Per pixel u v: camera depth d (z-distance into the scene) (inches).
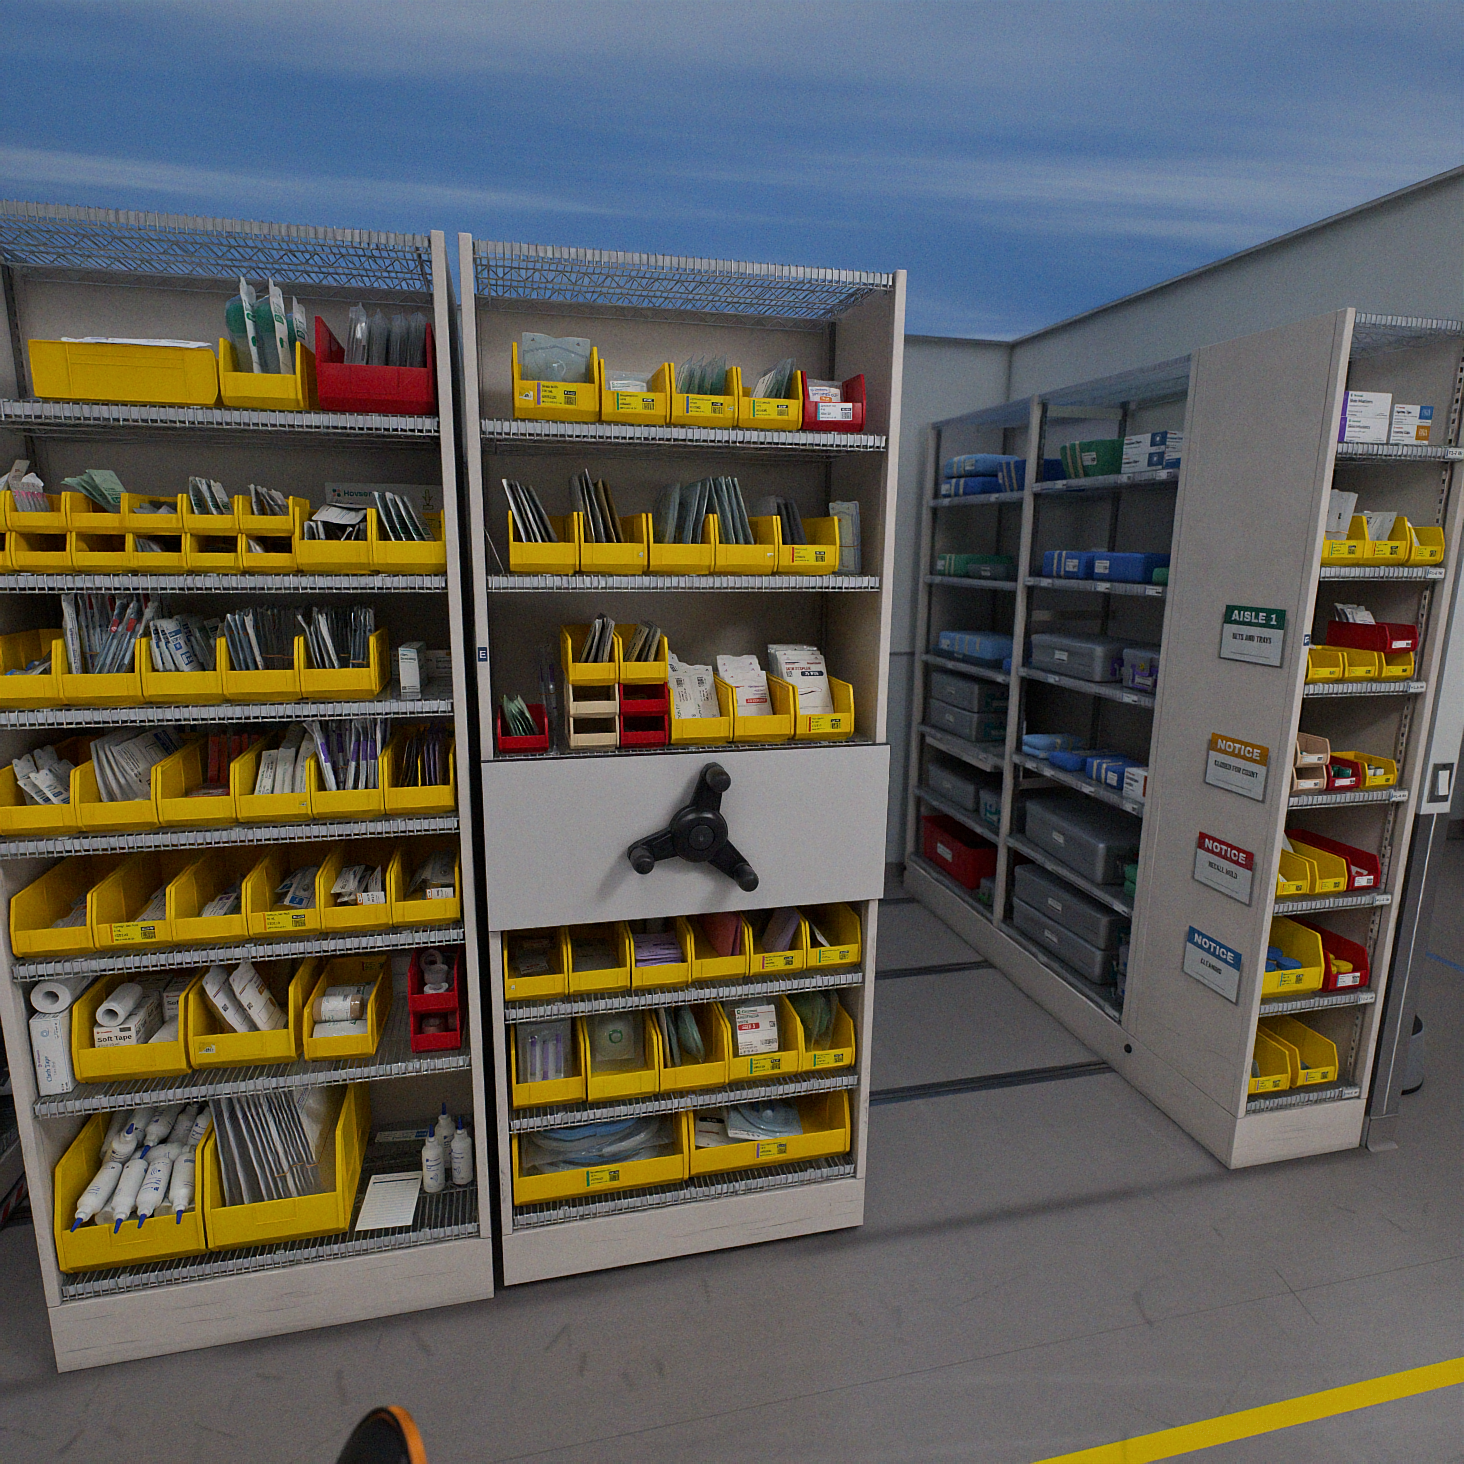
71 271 77.95
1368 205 103.94
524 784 76.46
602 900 80.06
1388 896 103.05
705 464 93.46
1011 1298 87.26
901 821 193.03
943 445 173.53
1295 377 93.01
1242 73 76.11
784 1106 99.48
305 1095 84.52
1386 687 97.28
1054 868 137.60
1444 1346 82.50
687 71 76.72
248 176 100.05
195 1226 79.03
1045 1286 88.71
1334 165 94.20
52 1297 76.90
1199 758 107.88
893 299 77.21
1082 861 132.47
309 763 75.58
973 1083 121.73
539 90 80.23
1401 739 101.59
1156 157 92.72
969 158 93.43
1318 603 111.78
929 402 176.65
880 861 85.67
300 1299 82.16
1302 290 113.82
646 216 111.09
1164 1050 115.59
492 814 76.33
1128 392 131.94
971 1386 78.09
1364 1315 85.74
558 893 79.00
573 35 71.43
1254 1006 101.42
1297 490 93.28
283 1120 82.26
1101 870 128.83
